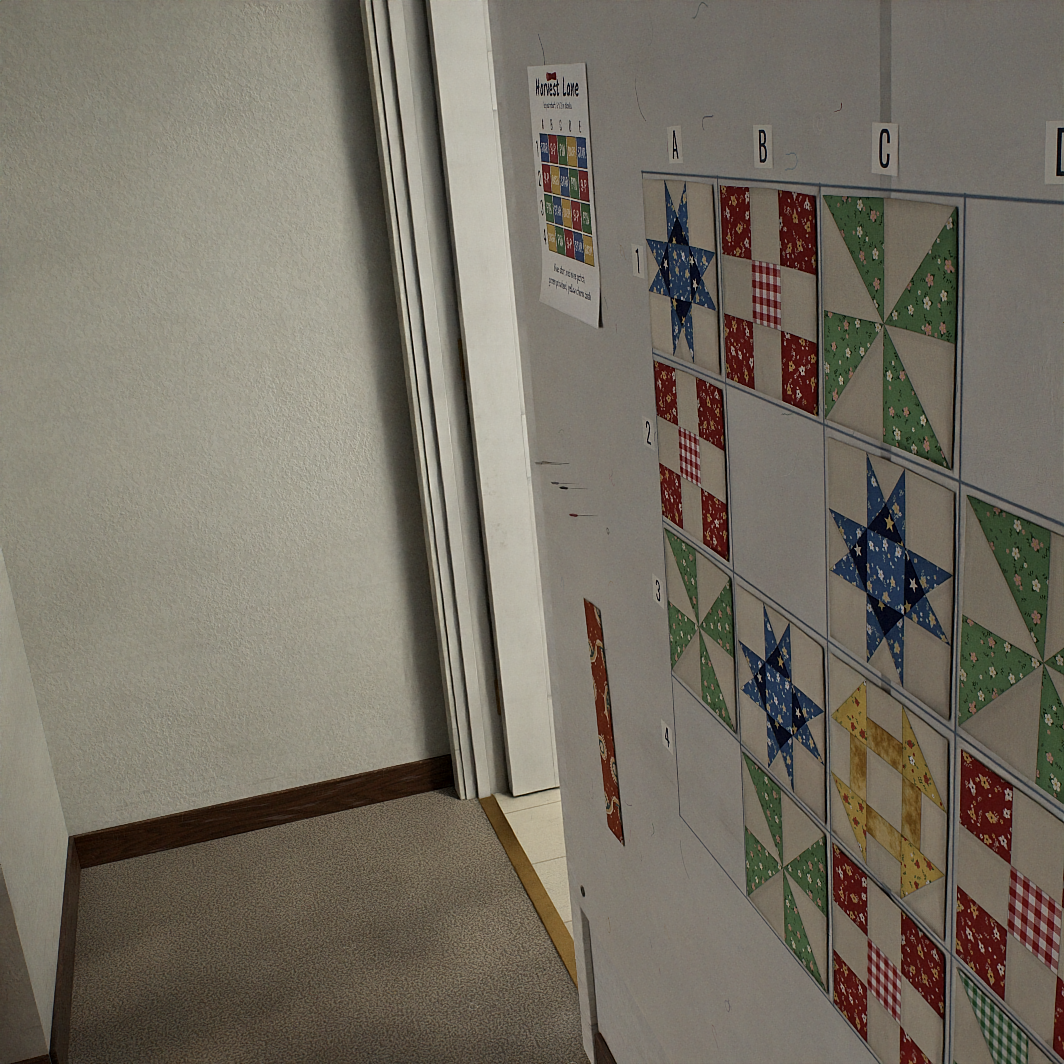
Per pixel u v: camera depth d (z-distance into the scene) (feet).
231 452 9.200
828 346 3.145
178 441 9.074
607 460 4.985
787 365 3.372
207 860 9.701
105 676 9.404
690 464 4.146
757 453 3.660
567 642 6.033
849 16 2.817
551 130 4.937
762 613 3.802
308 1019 7.890
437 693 10.193
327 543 9.591
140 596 9.310
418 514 9.727
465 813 10.017
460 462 9.392
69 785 9.561
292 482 9.386
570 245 4.963
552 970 8.128
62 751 9.473
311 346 9.147
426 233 8.816
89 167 8.416
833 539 3.293
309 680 9.859
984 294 2.526
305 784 10.096
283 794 10.024
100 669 9.379
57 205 8.427
